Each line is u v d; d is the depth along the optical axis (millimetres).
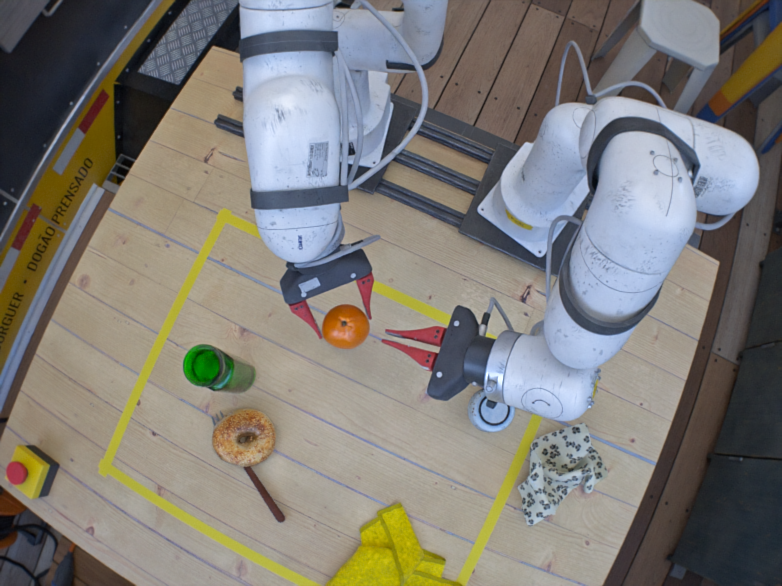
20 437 798
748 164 377
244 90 427
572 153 587
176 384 817
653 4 1267
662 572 1375
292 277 588
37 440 797
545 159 626
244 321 837
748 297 1547
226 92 925
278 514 761
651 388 807
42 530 1377
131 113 1585
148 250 864
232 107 918
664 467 1444
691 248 855
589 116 410
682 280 843
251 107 401
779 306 1327
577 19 1772
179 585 749
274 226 453
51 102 1267
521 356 515
